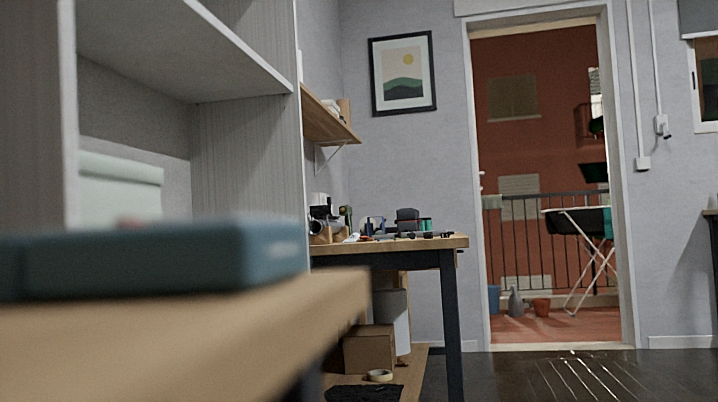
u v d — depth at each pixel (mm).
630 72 3100
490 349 3238
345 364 2129
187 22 824
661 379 2445
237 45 935
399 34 3343
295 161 1255
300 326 207
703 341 2970
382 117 3370
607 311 4308
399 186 3333
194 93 1218
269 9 1281
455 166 3272
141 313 200
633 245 3063
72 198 485
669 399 2174
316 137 2431
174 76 1085
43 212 481
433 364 2963
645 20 3095
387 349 2108
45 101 485
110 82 1016
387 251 1324
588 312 4315
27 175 486
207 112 1302
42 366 118
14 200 487
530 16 3264
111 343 141
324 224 1468
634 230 3065
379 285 3335
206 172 1297
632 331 3084
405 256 1353
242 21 1294
